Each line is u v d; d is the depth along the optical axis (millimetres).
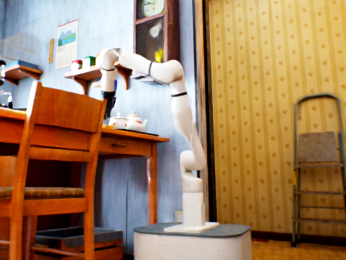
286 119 3621
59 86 3044
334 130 3349
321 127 3419
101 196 2561
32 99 1386
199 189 1711
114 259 2100
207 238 1455
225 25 4213
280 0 3872
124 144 2034
